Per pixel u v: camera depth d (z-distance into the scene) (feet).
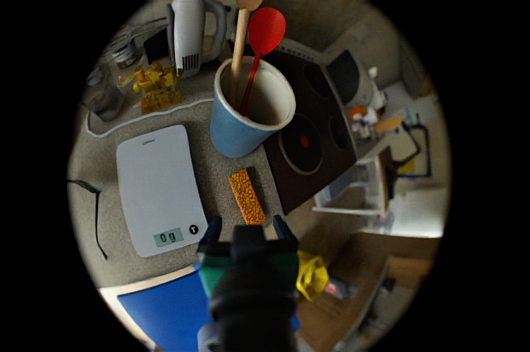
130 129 0.595
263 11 0.368
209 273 0.233
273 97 0.679
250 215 0.865
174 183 0.671
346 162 1.639
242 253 0.251
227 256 0.286
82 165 0.352
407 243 2.988
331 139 1.524
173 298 0.512
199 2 0.313
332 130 1.528
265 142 1.069
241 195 0.856
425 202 3.508
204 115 0.853
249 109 0.889
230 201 0.865
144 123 0.649
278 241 0.352
